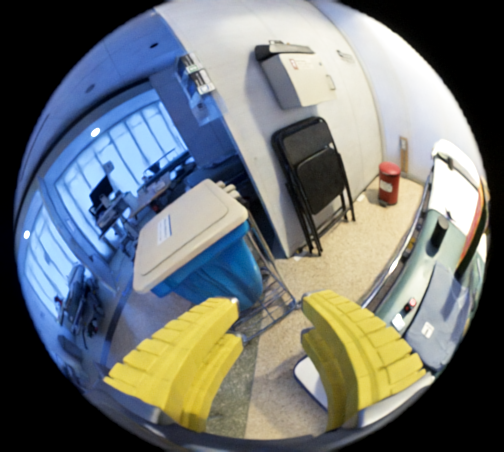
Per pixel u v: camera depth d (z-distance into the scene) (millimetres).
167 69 1723
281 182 1042
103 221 1683
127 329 1396
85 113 1239
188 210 632
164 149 4197
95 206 1717
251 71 629
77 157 1996
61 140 939
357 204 1479
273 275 1198
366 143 1310
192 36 353
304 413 435
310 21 390
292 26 446
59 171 1441
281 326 1005
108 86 1251
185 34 321
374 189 1506
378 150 1480
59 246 1776
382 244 1071
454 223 260
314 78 608
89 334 1129
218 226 478
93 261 2061
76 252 1428
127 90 1915
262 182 979
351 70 829
